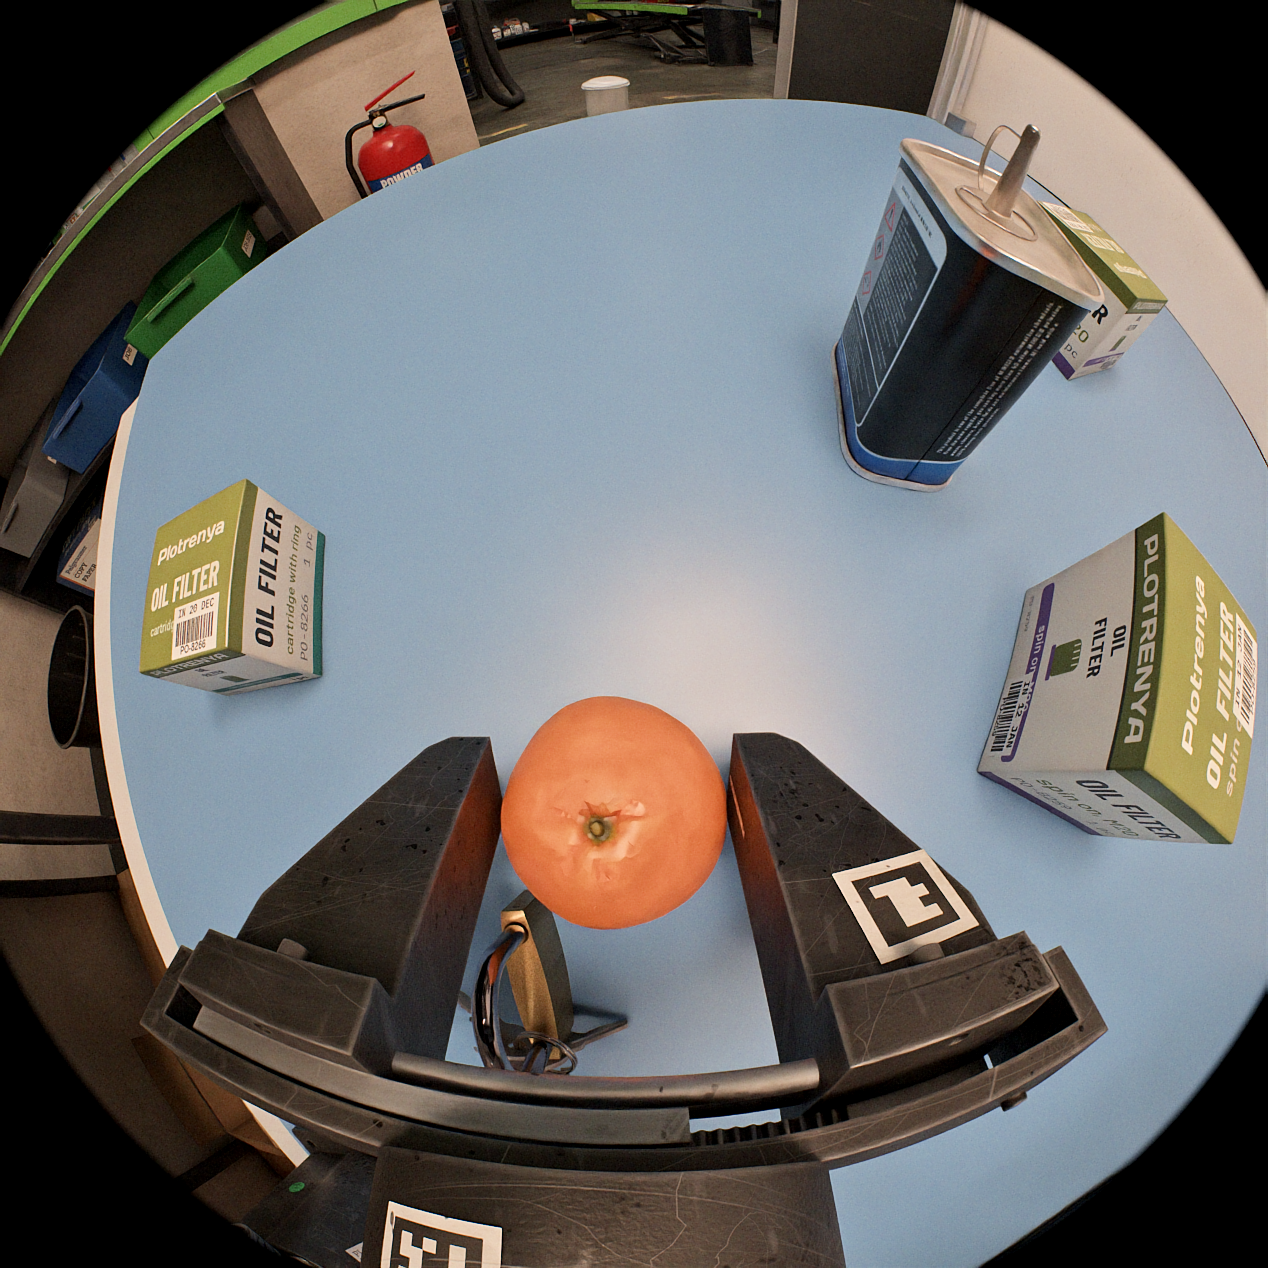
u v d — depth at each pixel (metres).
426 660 0.161
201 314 0.236
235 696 0.161
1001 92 0.178
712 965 0.136
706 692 0.154
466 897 0.090
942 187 0.074
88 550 0.691
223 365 0.211
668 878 0.103
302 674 0.152
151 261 0.434
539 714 0.155
